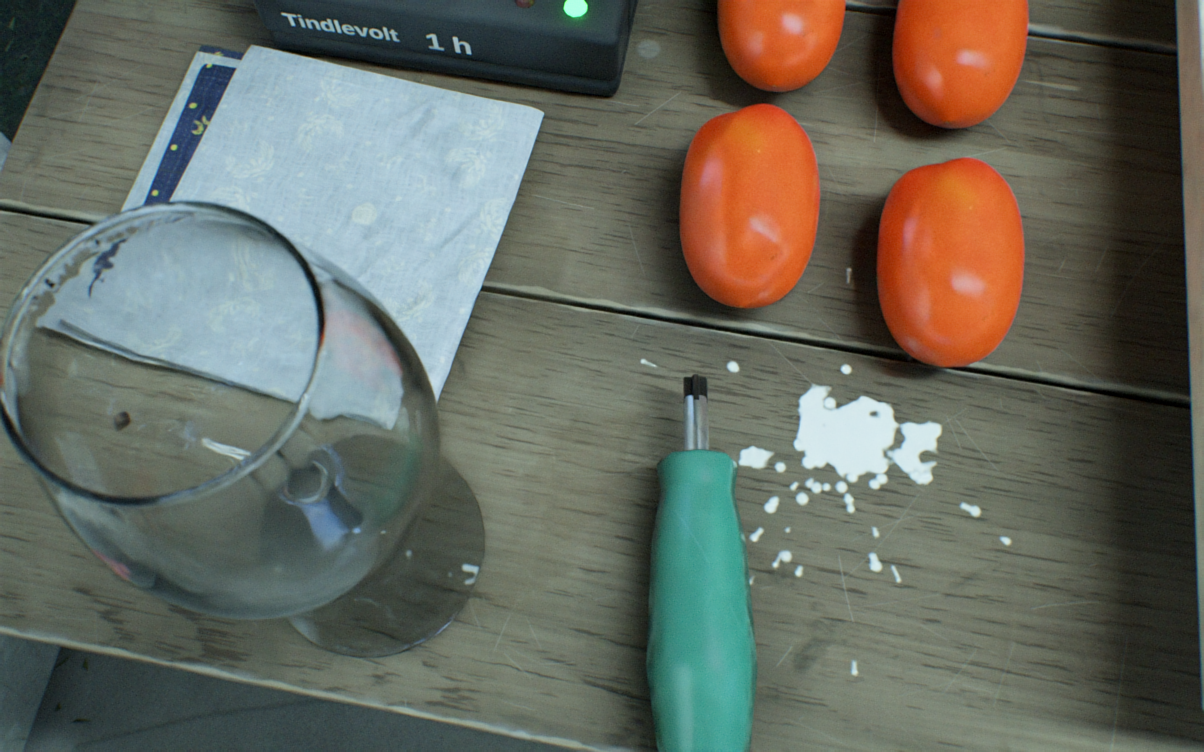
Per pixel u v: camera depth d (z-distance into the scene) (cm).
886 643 35.4
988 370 39.4
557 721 34.7
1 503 37.7
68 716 118.6
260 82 43.6
